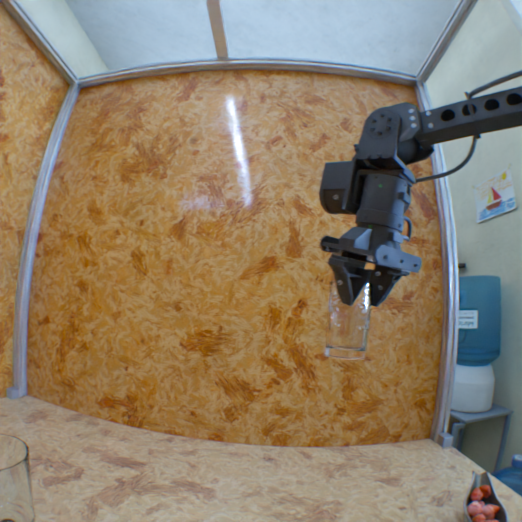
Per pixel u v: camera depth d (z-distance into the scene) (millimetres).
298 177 665
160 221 668
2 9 391
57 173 717
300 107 699
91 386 612
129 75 748
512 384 854
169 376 607
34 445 397
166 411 594
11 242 613
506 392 878
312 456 518
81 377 617
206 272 641
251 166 677
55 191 707
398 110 291
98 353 625
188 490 378
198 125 707
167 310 632
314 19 1330
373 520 295
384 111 299
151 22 1371
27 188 655
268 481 424
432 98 1559
